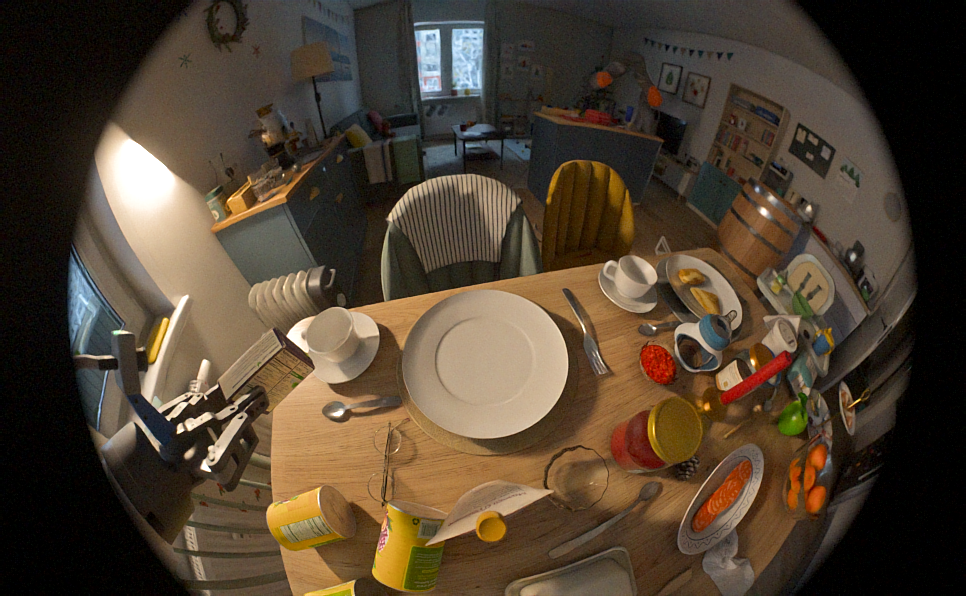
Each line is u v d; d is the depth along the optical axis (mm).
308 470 248
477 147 2908
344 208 1254
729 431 283
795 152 975
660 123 2618
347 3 1317
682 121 2244
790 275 637
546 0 1896
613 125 1606
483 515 128
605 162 1776
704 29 1072
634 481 260
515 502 160
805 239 1011
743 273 1327
